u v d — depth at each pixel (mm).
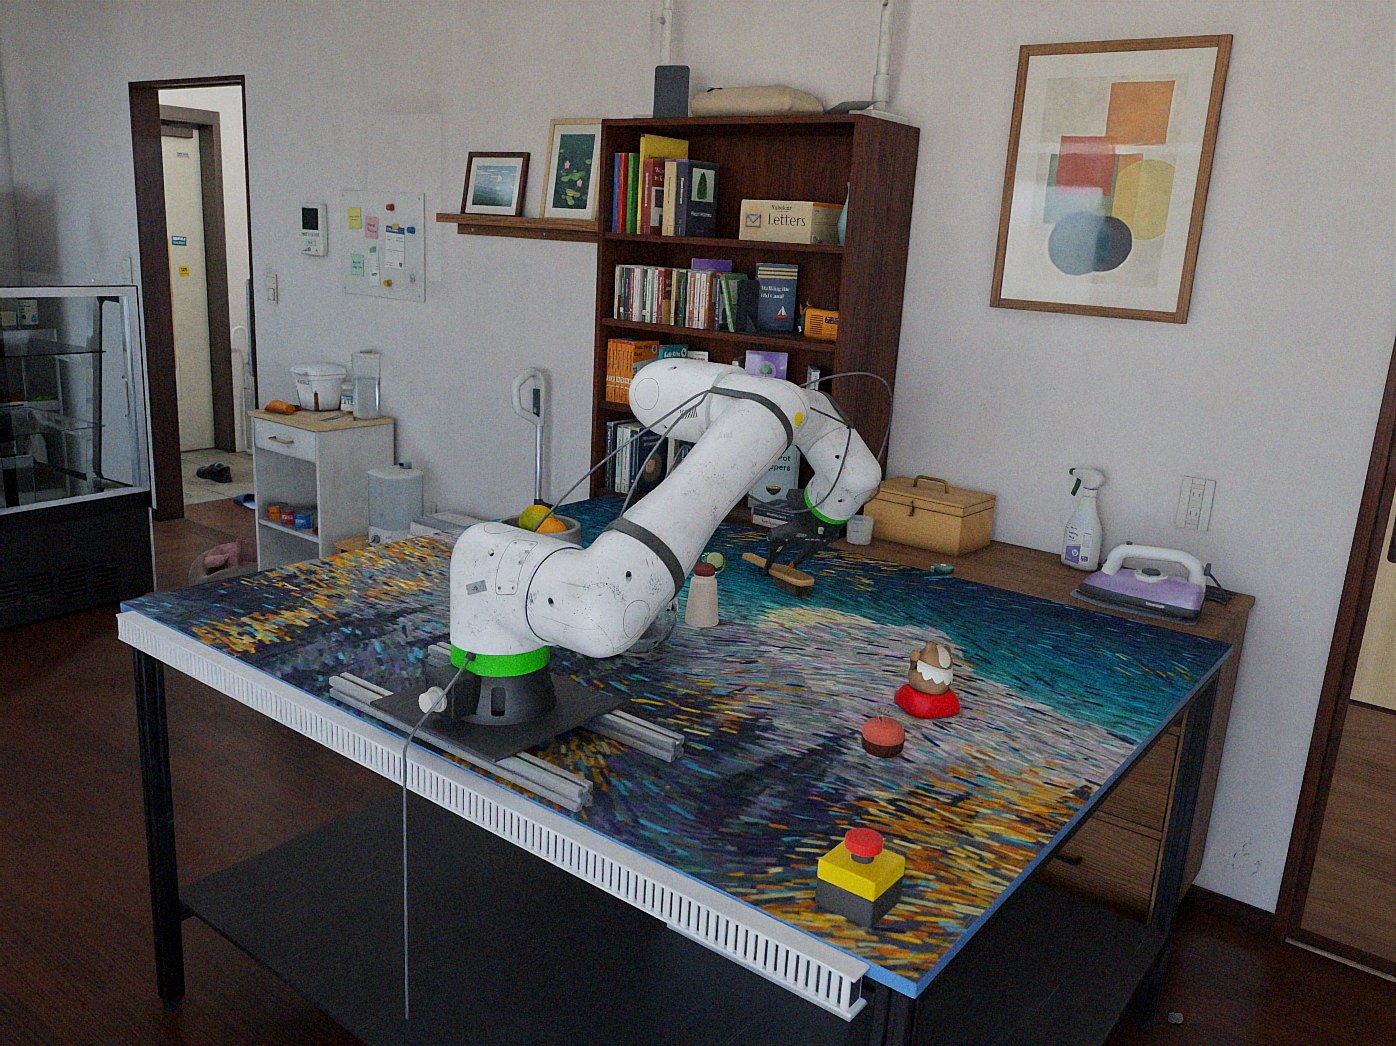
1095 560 2604
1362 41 2215
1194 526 2553
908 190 2797
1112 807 2353
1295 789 2522
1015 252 2685
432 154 3880
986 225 2736
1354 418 2331
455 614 1486
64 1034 2085
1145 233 2500
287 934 2043
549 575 1390
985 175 2717
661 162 3002
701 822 1342
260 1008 2182
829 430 2008
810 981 1112
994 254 2736
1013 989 2006
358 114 4081
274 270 4556
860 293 2705
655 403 1673
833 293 3002
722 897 1198
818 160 2963
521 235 3671
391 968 1967
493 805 1373
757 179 3086
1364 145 2241
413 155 3939
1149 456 2593
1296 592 2453
